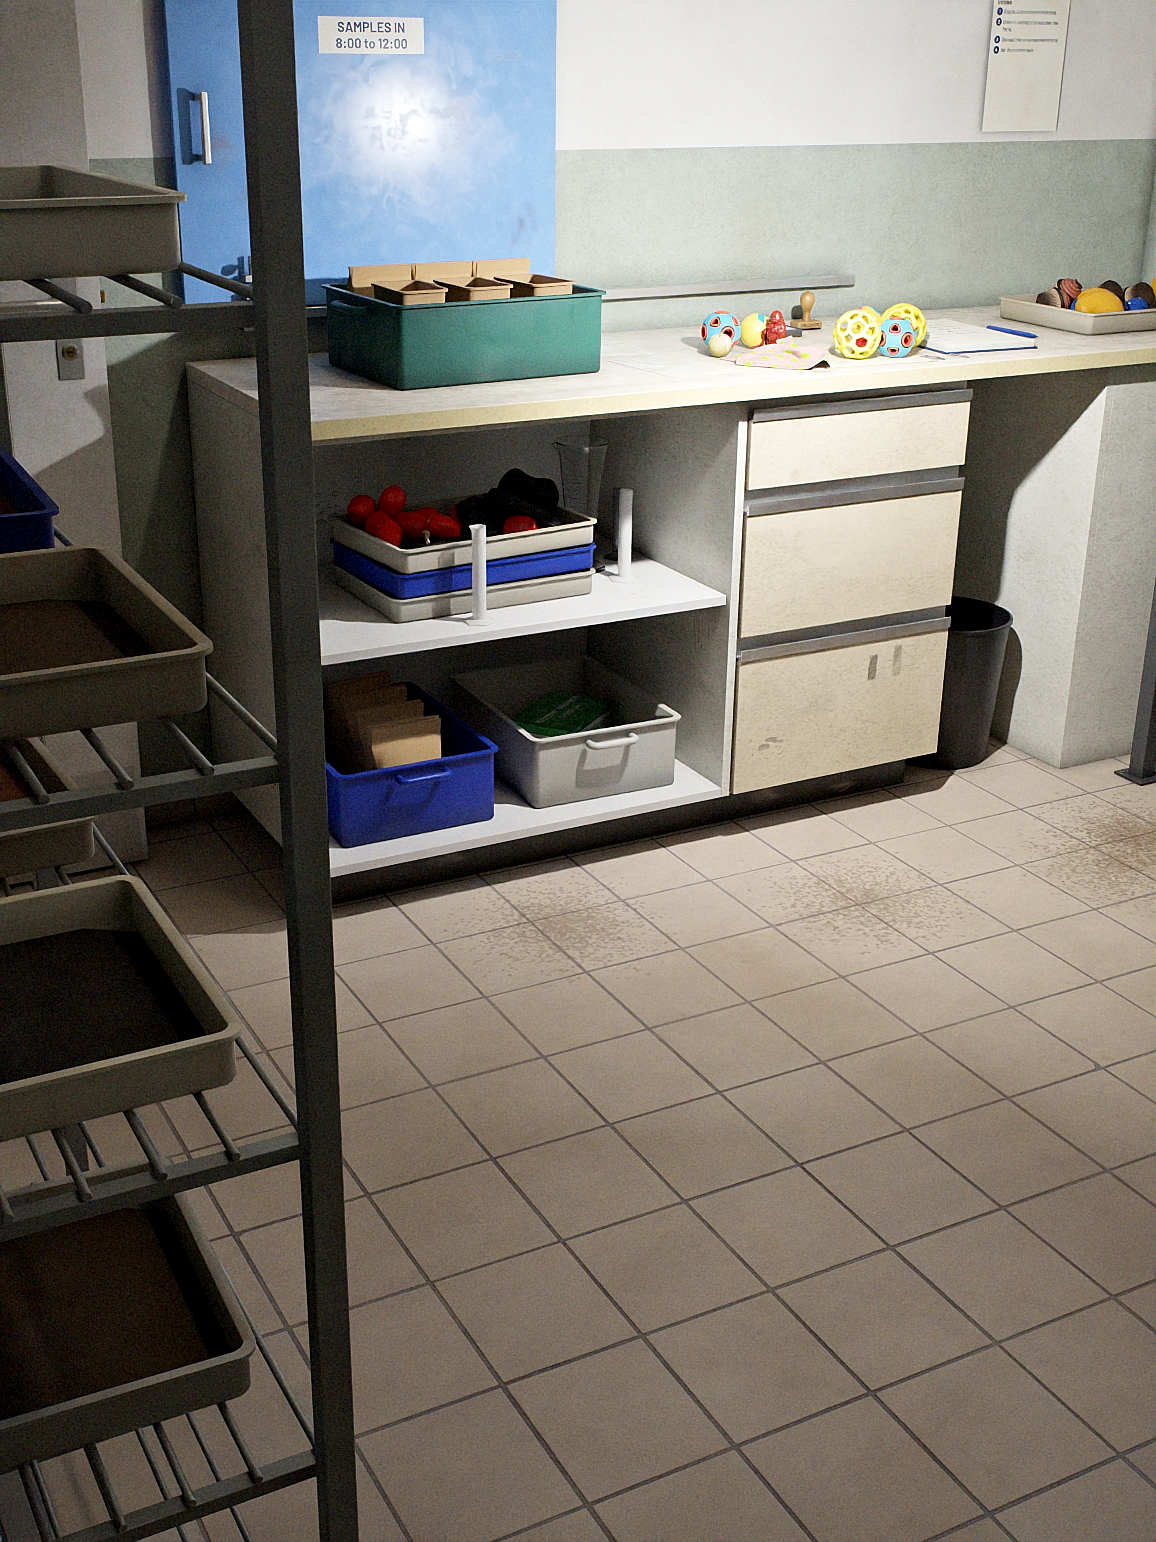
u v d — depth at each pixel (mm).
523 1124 2594
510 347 3085
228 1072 1274
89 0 2979
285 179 975
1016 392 3801
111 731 3267
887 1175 2488
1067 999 2951
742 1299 2242
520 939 3124
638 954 3078
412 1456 1987
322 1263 1242
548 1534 1886
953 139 3879
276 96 958
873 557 3427
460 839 3224
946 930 3174
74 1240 1549
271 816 3253
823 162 3746
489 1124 2593
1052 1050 2802
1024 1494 1946
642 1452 1997
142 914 1459
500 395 2984
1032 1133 2588
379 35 3189
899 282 3940
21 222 1028
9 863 1582
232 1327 1407
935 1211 2413
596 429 3655
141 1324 1449
